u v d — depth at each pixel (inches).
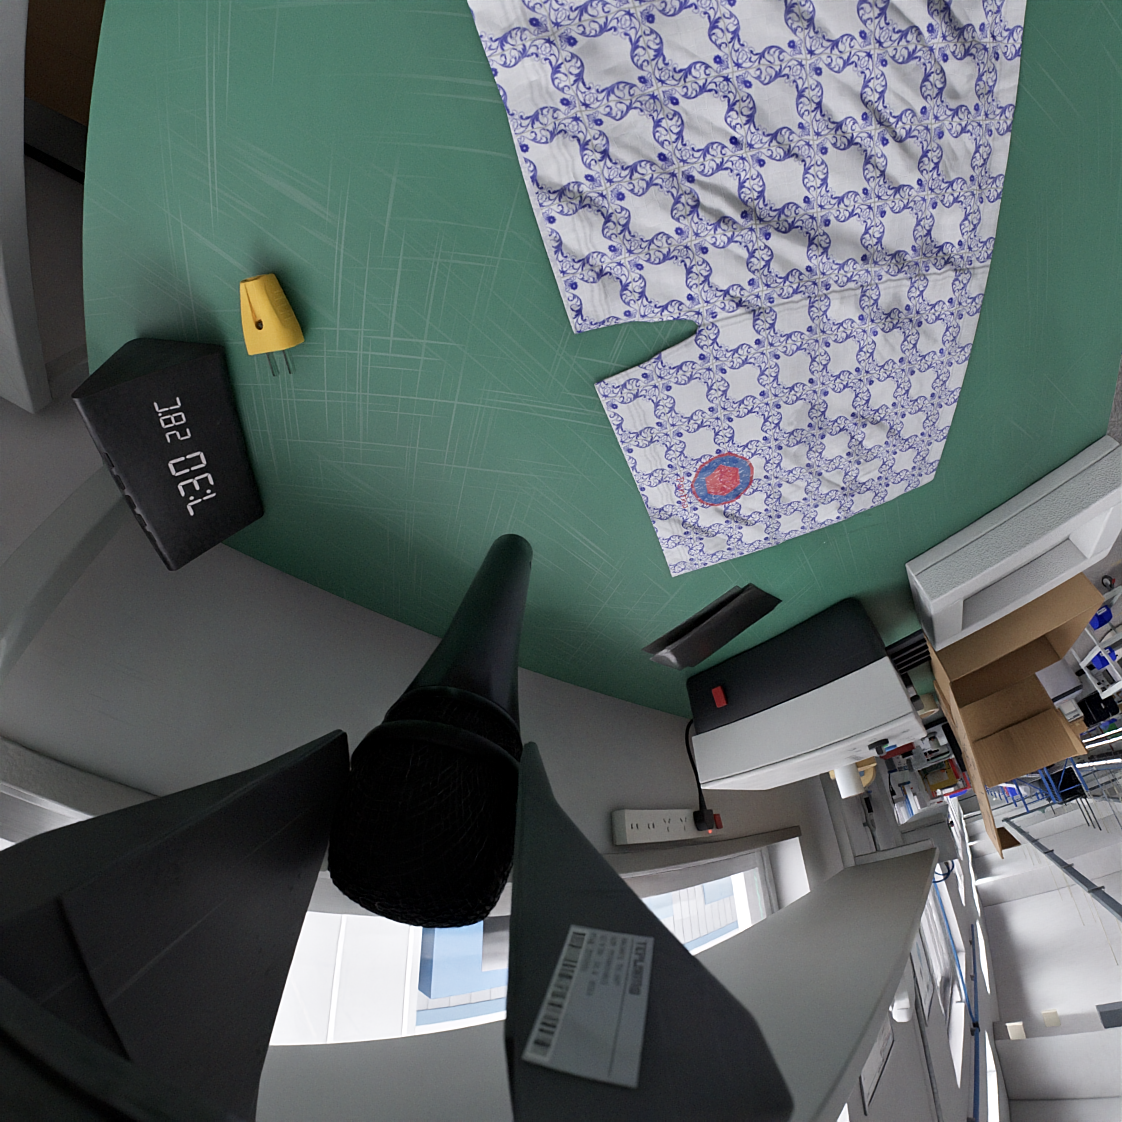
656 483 11.13
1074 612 12.17
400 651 18.26
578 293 7.20
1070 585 12.67
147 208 4.57
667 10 3.18
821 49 3.24
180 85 3.13
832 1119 3.35
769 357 8.08
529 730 20.77
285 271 6.32
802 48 3.30
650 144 4.94
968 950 77.06
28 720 6.52
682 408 9.28
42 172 11.76
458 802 2.82
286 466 10.28
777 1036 6.40
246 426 9.11
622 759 24.10
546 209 5.90
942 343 7.11
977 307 6.21
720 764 17.61
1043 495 9.98
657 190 5.57
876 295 6.57
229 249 5.69
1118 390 29.88
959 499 11.35
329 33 3.19
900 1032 25.47
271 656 13.81
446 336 7.91
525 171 5.37
